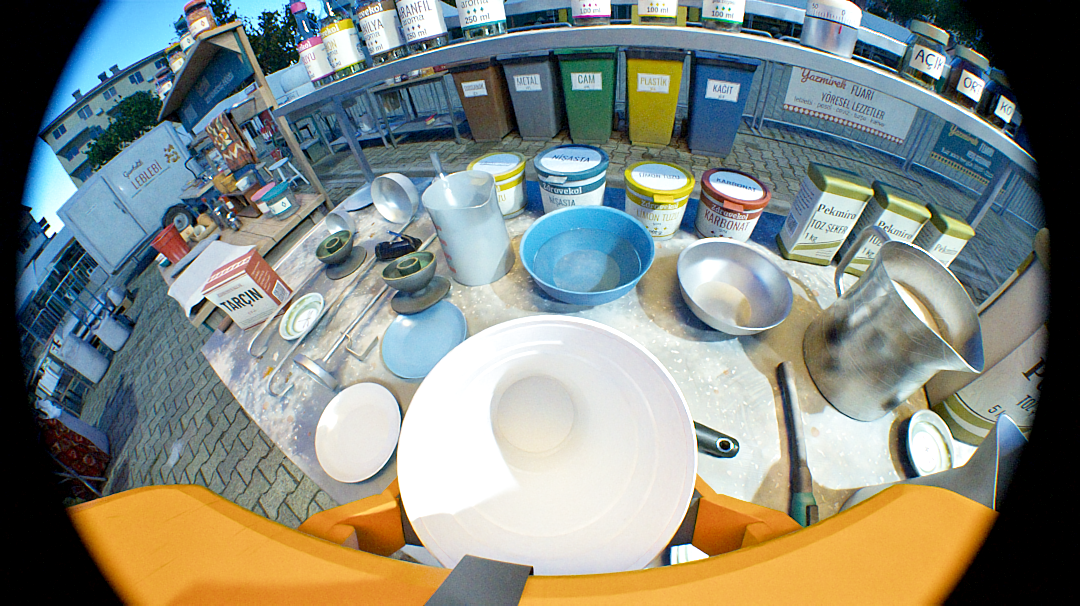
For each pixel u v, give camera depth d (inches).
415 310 14.81
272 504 33.23
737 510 2.25
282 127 29.64
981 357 3.63
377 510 2.48
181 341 63.17
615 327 13.93
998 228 44.72
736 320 12.95
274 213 33.50
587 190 16.88
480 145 116.29
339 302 17.73
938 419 6.18
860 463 7.28
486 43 11.11
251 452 39.44
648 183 15.60
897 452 6.83
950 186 68.25
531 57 84.48
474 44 11.28
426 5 11.63
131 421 42.59
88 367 48.91
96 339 76.90
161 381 52.46
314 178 36.19
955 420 5.52
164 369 55.75
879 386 7.12
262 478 36.21
